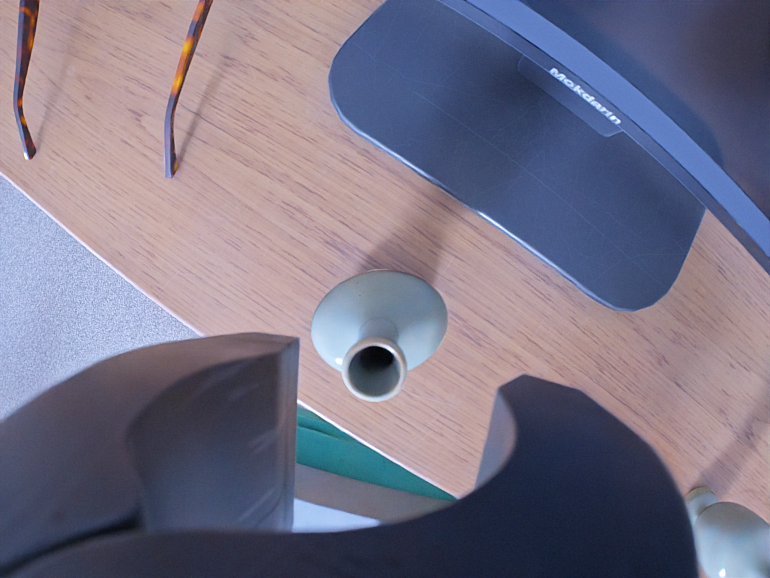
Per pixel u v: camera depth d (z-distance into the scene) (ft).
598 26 0.474
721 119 0.460
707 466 0.979
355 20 0.858
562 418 0.228
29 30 0.767
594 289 0.882
